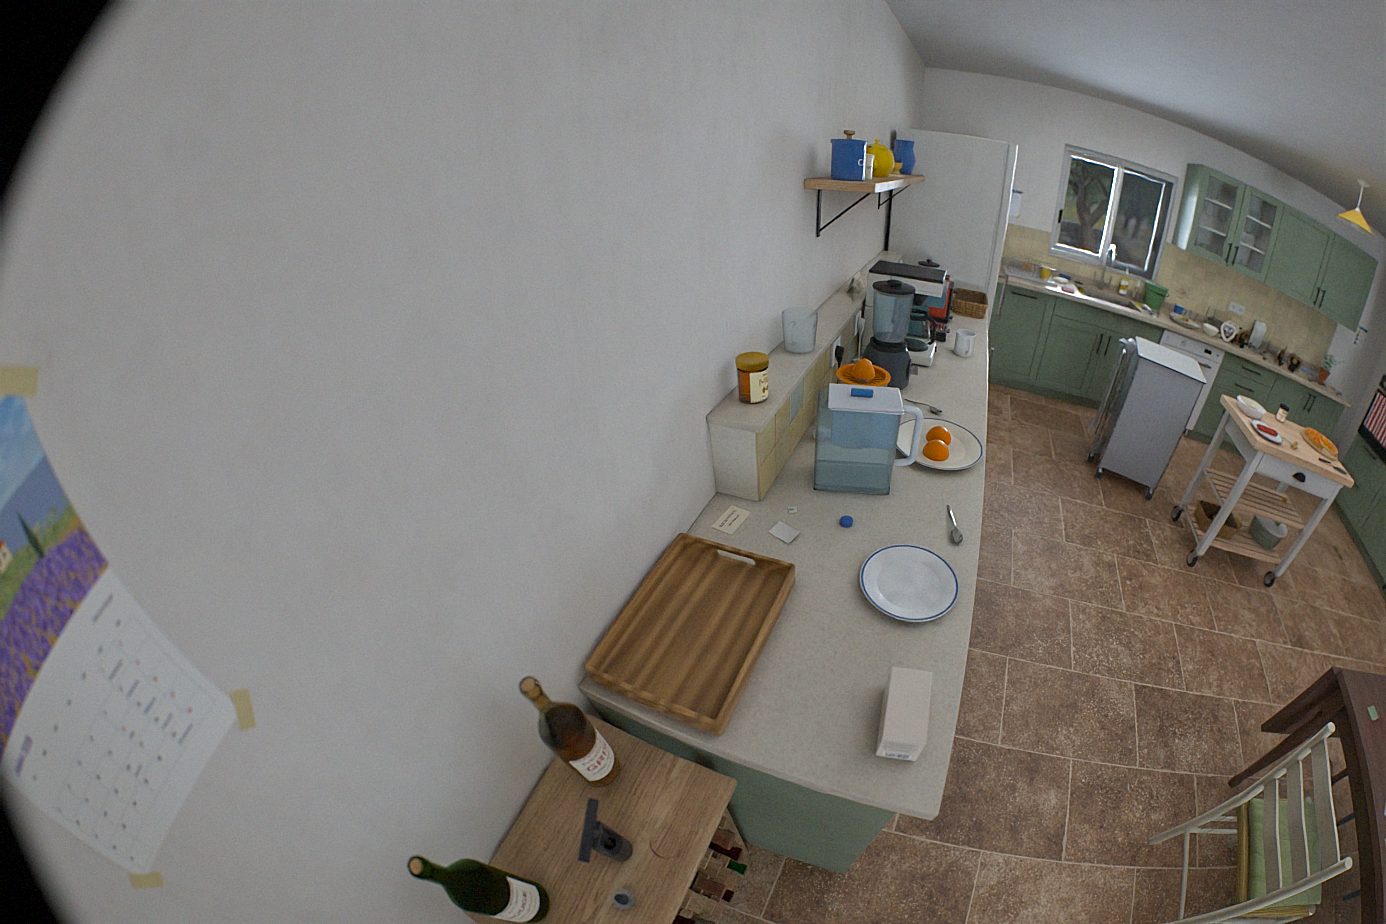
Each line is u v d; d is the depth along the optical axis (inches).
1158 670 67.79
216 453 7.45
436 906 16.73
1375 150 26.17
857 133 61.44
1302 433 67.18
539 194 17.86
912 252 97.48
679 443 37.85
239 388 7.90
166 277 4.17
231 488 8.18
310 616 11.68
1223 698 61.33
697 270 33.41
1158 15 31.74
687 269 32.12
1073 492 105.60
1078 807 52.06
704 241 33.04
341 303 10.89
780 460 48.60
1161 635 73.37
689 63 23.29
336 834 11.52
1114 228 119.41
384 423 14.10
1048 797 53.90
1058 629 76.12
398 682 16.07
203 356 6.31
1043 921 40.55
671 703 28.00
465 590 19.85
